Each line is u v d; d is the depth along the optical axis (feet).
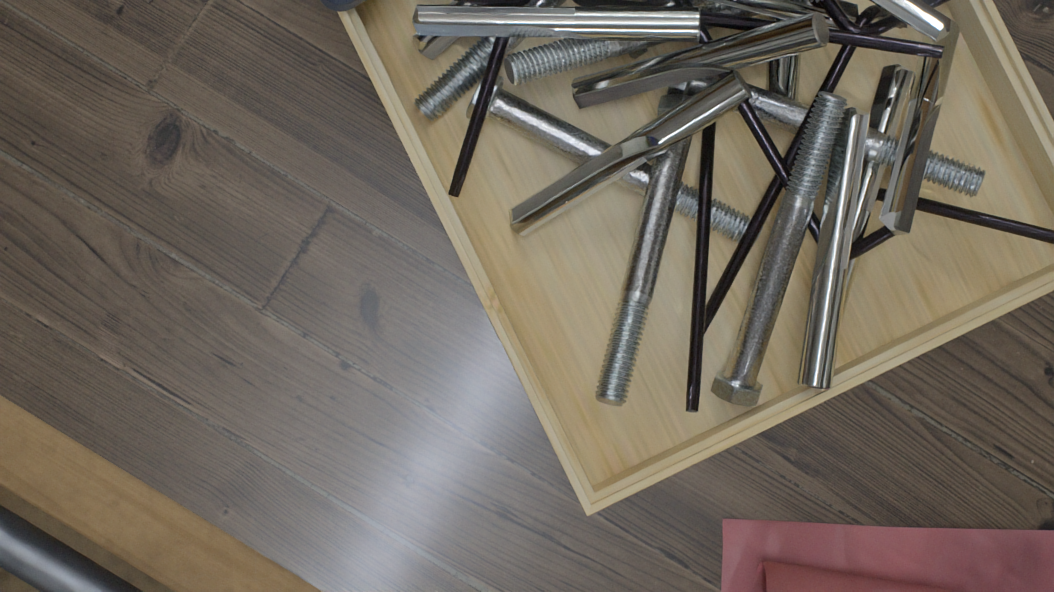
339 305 2.013
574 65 1.523
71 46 2.021
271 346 2.010
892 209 1.442
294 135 2.019
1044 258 1.603
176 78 2.021
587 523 2.006
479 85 1.558
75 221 2.014
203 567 2.007
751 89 1.556
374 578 2.001
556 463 2.008
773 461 2.010
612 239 1.600
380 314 2.013
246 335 2.010
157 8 2.024
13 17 2.022
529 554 2.004
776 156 1.529
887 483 2.010
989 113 1.607
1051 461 2.013
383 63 1.604
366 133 2.020
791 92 1.572
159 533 2.008
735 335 1.598
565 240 1.600
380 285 2.014
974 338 2.017
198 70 2.021
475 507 2.005
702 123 1.514
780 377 1.597
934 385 2.015
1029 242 1.603
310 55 2.023
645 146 1.531
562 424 1.593
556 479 2.007
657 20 1.485
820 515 2.008
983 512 2.010
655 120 1.527
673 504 2.007
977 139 1.606
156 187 2.016
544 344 1.596
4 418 2.011
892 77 1.581
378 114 2.021
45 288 2.010
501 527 2.005
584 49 1.514
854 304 1.600
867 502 2.009
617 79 1.555
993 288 1.601
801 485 2.009
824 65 1.608
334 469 2.006
